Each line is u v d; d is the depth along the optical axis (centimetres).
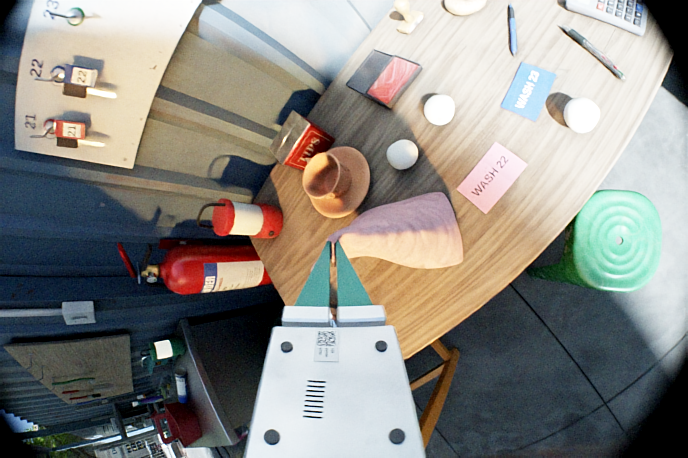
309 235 50.4
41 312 29.7
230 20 29.9
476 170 30.4
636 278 27.9
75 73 18.3
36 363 43.7
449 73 33.2
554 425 54.0
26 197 25.4
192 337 85.3
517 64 25.8
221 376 81.9
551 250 71.6
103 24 17.8
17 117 16.0
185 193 51.0
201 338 90.2
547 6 20.7
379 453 5.5
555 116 22.9
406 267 36.5
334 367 8.9
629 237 30.3
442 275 32.7
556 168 23.2
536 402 62.9
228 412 70.7
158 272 48.7
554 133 23.2
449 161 33.3
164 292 58.2
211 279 55.7
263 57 38.8
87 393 83.2
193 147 46.4
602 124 18.3
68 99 21.1
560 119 22.4
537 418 60.2
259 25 35.0
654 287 39.3
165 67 28.7
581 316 59.4
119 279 50.4
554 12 20.2
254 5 31.4
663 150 37.7
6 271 26.3
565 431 49.6
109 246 47.6
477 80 30.2
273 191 59.7
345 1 36.8
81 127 23.7
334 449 5.7
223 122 44.5
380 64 41.9
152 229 53.0
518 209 26.5
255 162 60.3
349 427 6.4
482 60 29.5
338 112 48.2
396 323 36.4
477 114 30.5
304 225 51.6
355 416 6.8
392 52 40.5
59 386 61.3
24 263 30.7
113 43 20.7
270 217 52.5
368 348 9.8
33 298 28.5
